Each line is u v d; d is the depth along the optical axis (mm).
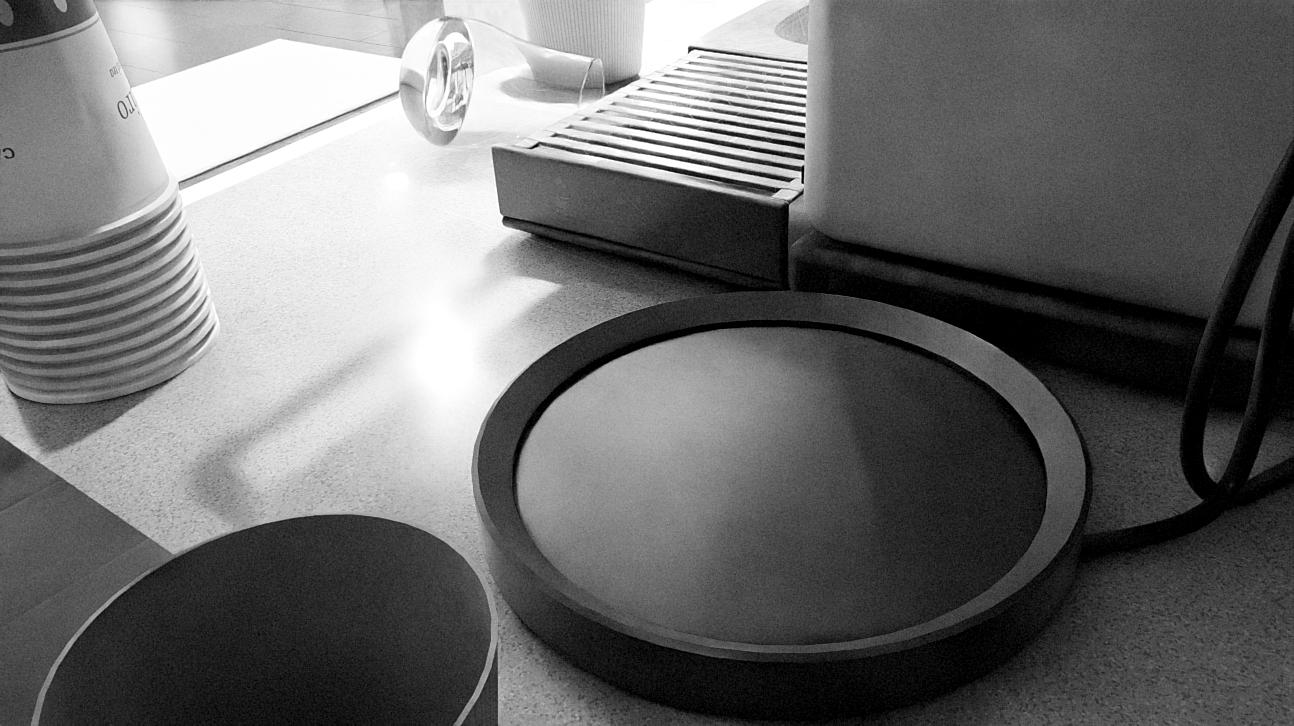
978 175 364
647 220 452
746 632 270
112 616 223
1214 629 284
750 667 255
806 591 280
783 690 258
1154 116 325
